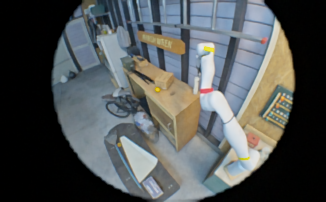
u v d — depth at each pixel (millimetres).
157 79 1291
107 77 3522
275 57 561
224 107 467
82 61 3994
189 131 1492
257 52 713
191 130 1535
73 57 3644
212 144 1551
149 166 1189
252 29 670
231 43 743
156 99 1185
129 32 2095
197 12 929
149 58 2097
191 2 936
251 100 806
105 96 1752
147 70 1728
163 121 1354
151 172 1137
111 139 1457
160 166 1191
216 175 729
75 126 1983
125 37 1875
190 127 1442
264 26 602
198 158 1499
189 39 1138
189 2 920
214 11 668
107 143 1429
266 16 561
